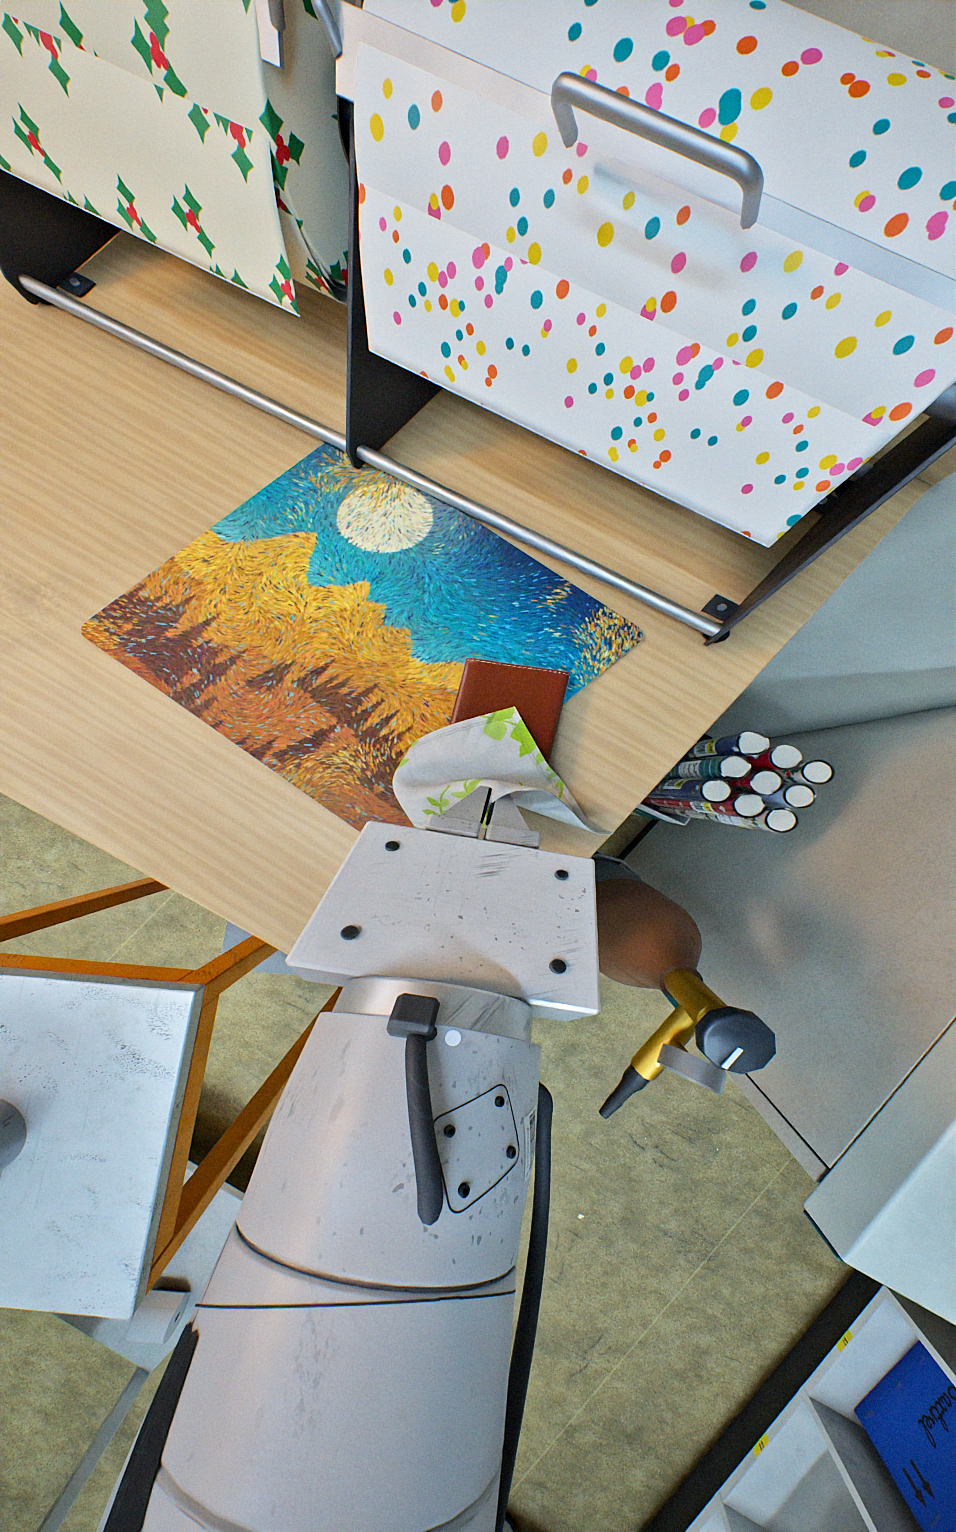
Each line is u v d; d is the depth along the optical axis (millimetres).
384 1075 102
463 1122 98
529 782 319
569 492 343
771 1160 1140
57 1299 356
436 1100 99
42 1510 1078
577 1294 1115
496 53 154
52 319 357
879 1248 279
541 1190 135
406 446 347
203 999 392
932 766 533
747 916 593
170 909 1197
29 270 340
